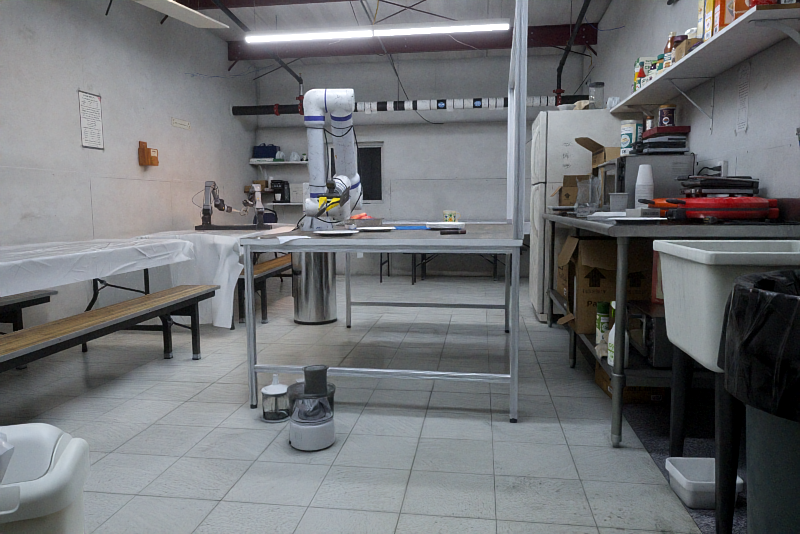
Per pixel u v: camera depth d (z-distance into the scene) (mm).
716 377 1707
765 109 2633
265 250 2721
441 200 7777
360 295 6266
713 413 2713
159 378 3326
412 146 7751
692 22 3558
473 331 4476
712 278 1626
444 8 5997
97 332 2713
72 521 1201
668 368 2404
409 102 6885
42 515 1106
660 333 2362
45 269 2660
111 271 3143
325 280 4748
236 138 7389
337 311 5348
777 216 2345
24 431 1173
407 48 6818
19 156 3922
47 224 4180
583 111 4507
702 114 3384
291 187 7763
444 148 7694
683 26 3717
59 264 2744
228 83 7143
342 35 5312
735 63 2899
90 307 3892
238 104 7441
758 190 2619
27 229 3996
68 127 4384
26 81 3976
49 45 4185
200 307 4383
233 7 5588
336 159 3285
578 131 4529
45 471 1136
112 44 4897
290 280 7535
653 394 2841
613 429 2334
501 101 6729
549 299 4566
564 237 4634
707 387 2266
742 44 2546
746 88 2822
